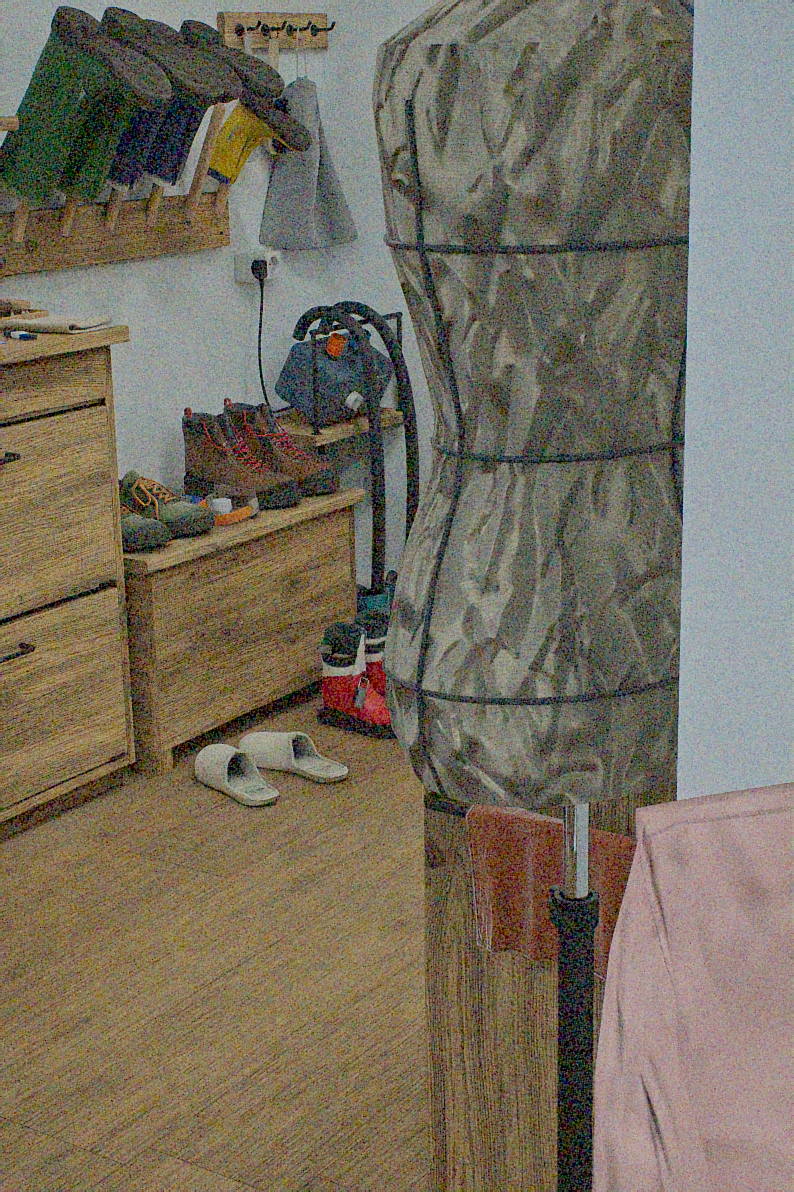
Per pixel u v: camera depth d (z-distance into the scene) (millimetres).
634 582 1372
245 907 3263
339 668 4086
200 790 3794
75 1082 2710
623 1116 641
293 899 3291
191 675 3908
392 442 4761
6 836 3576
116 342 3548
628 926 630
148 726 3833
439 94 1258
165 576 3796
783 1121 610
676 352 1365
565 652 1358
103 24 3671
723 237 811
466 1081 2152
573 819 1533
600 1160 653
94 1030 2856
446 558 1373
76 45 3542
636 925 628
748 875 597
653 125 1278
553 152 1260
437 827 2088
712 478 841
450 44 1251
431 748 1397
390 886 3335
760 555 837
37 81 3616
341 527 4283
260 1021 2873
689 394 837
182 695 3892
